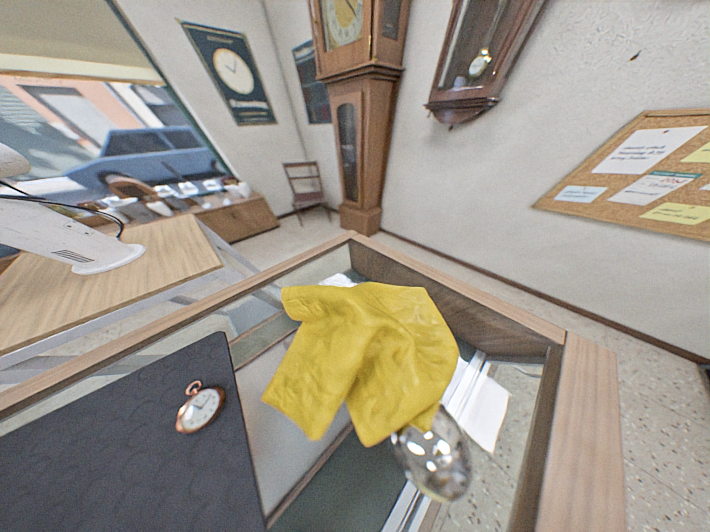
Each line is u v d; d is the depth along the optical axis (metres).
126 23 0.931
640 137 0.557
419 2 0.681
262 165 1.732
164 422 0.189
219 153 1.543
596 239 0.797
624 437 0.666
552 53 0.567
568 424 0.182
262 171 1.769
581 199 0.737
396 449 0.157
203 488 0.153
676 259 0.680
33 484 0.158
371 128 0.996
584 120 0.611
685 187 0.563
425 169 1.123
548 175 0.763
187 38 1.014
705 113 0.471
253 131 1.505
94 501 0.149
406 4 0.684
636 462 0.618
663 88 0.491
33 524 0.141
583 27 0.508
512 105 0.698
